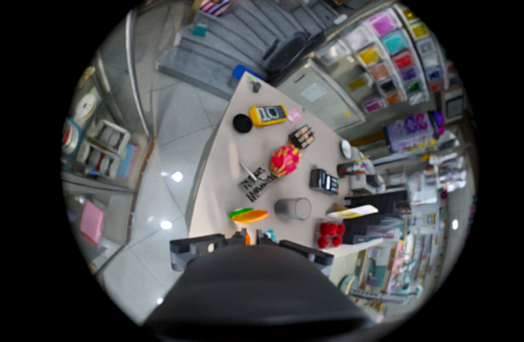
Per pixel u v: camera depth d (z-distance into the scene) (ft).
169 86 3.615
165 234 2.911
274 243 0.366
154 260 2.489
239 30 3.503
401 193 1.515
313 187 1.796
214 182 1.226
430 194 4.770
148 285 2.066
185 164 3.657
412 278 6.597
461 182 2.534
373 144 4.875
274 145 1.687
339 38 2.322
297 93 4.222
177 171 3.491
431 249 6.226
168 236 2.944
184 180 3.561
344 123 5.096
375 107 3.774
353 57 2.814
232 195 1.295
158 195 3.056
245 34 3.608
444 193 7.288
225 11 3.000
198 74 3.798
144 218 2.677
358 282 6.285
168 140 3.465
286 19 3.292
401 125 3.512
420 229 8.600
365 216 1.891
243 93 1.589
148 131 2.351
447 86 1.700
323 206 1.974
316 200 1.910
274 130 1.734
